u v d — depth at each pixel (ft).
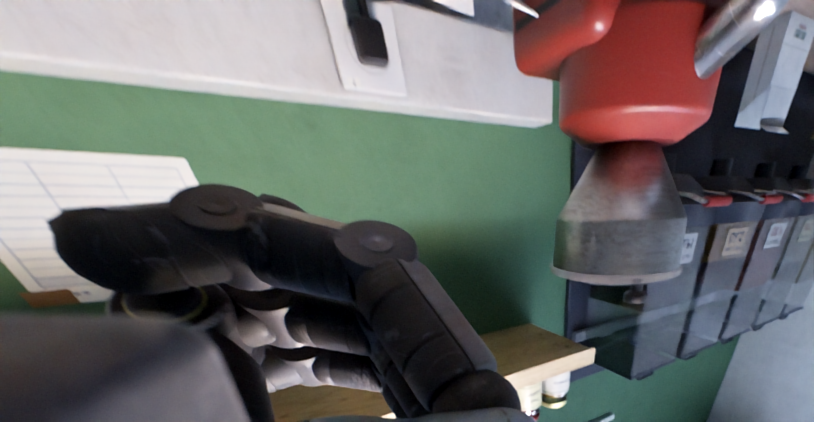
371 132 1.621
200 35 1.110
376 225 0.328
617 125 0.982
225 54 1.157
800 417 5.236
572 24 0.865
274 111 1.410
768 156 3.484
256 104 1.373
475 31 1.515
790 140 3.572
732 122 2.938
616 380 3.984
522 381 1.984
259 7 1.150
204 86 1.214
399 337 0.287
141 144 1.259
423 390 0.281
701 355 5.015
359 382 0.484
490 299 2.454
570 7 0.849
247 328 0.367
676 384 5.003
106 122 1.194
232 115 1.350
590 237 1.146
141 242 0.263
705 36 0.828
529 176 2.176
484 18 1.606
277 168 1.496
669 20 0.816
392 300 0.292
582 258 1.196
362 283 0.304
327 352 0.463
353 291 0.332
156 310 0.307
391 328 0.291
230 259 0.302
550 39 0.937
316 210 1.644
